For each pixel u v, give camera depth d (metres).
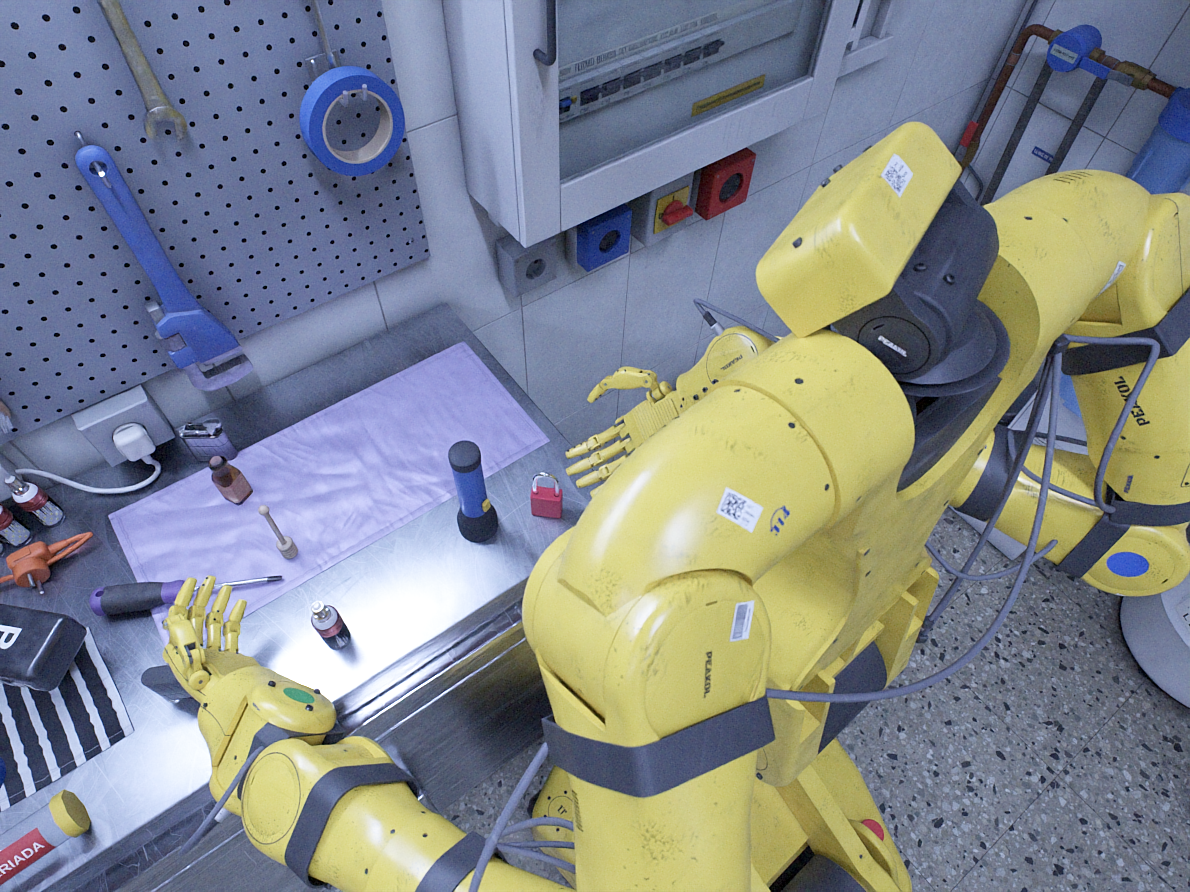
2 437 0.893
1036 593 1.918
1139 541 0.630
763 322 2.009
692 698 0.351
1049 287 0.449
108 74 0.711
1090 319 0.559
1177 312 0.527
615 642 0.340
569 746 0.379
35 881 0.742
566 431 1.762
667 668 0.338
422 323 1.192
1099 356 0.562
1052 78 1.734
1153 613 1.742
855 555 0.492
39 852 0.732
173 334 0.890
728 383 0.408
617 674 0.334
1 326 0.807
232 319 0.975
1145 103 1.609
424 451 1.048
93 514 0.982
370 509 0.993
